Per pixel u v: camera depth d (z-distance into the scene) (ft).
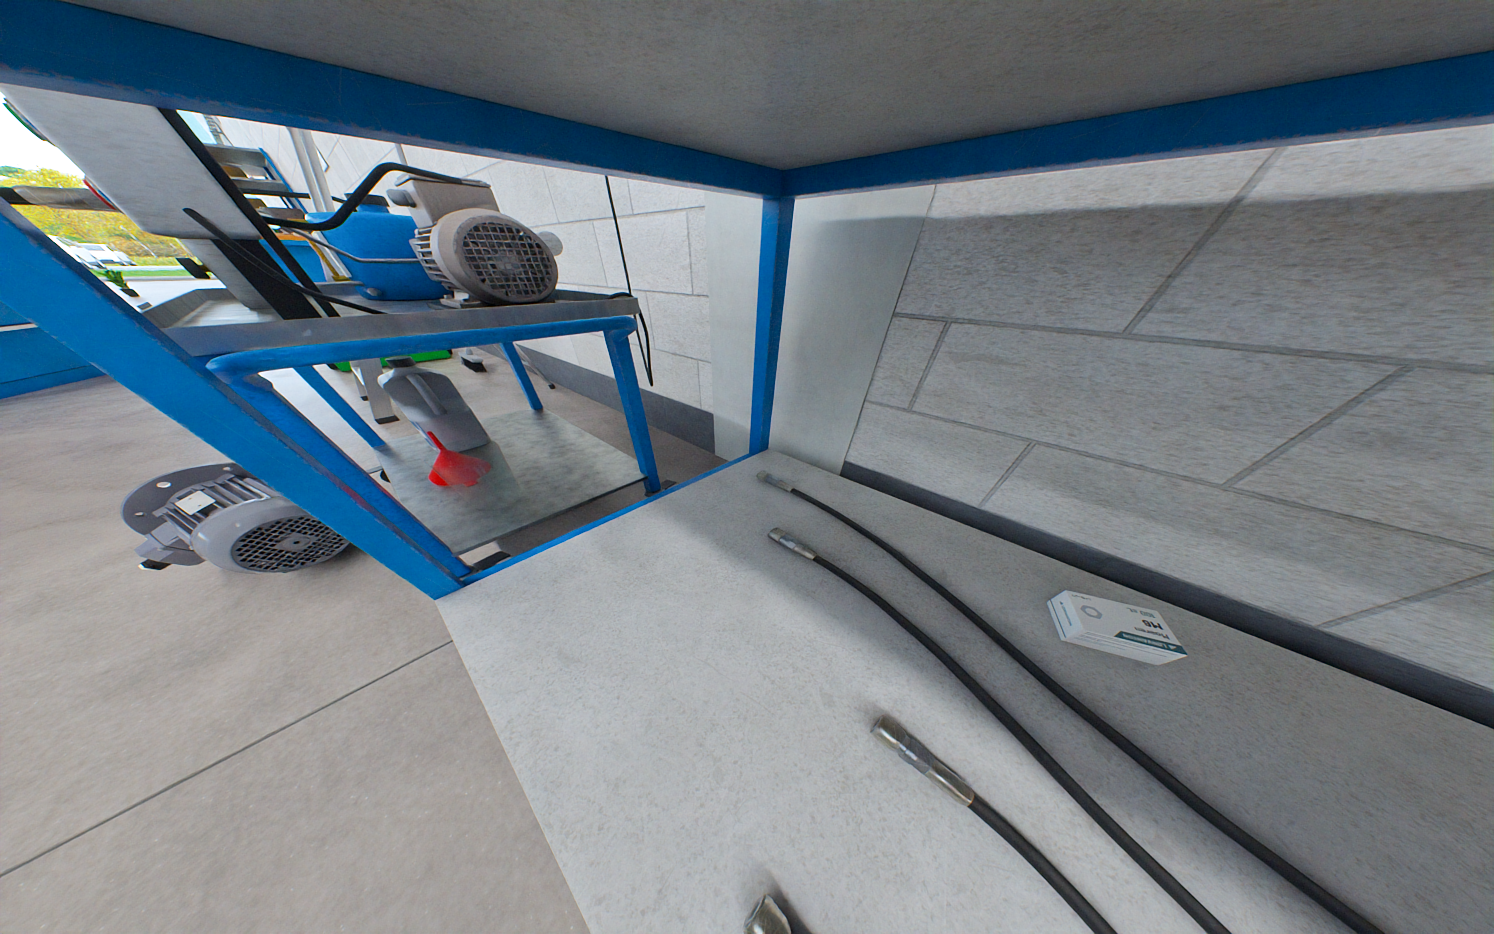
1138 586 1.860
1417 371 1.047
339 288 2.517
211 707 1.706
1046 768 1.065
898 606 1.585
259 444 0.967
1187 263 1.208
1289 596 1.498
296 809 1.393
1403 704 1.244
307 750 1.560
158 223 0.925
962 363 1.828
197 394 0.853
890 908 0.845
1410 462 1.137
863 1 0.548
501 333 1.305
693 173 1.330
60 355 5.961
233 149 13.080
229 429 0.917
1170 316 1.295
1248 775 1.069
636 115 0.989
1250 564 1.524
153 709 1.697
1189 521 1.579
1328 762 1.098
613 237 3.076
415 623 2.104
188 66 0.645
